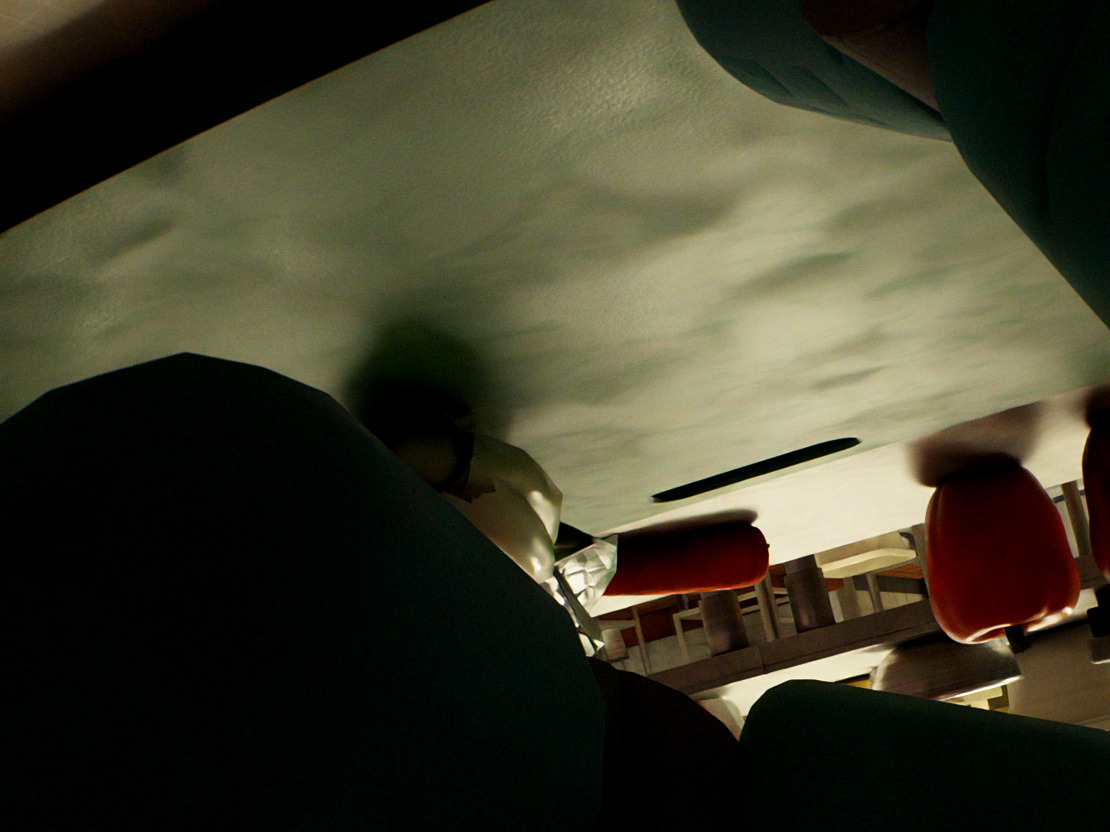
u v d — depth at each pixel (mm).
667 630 9970
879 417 698
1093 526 923
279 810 66
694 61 312
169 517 65
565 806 81
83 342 372
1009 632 1013
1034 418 870
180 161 295
